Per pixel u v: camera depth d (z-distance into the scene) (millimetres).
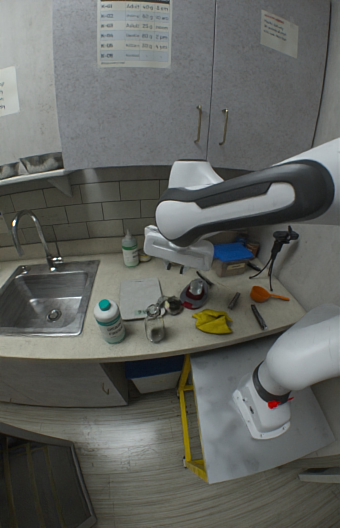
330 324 230
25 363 513
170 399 1070
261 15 267
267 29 292
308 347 234
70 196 778
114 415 952
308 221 154
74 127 400
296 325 305
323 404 492
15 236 542
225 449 346
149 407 1017
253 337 580
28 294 843
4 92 461
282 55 340
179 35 302
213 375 542
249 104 430
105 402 866
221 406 452
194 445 813
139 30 282
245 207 180
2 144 580
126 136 443
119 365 905
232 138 487
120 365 933
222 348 631
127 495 559
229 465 309
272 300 704
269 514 434
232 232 1058
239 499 530
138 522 444
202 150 499
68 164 453
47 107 553
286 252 761
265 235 909
